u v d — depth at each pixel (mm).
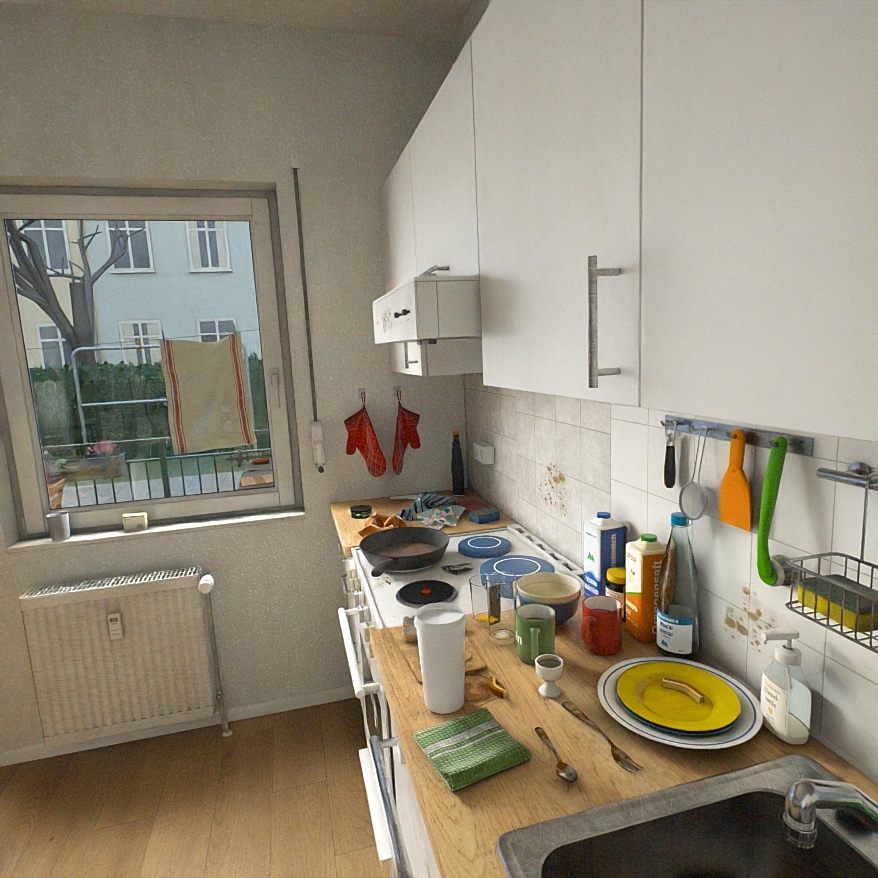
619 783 831
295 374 2358
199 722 2452
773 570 915
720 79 558
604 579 1366
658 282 676
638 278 713
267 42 2161
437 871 939
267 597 2458
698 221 604
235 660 2461
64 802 2072
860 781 813
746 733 891
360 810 1971
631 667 1070
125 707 2236
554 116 881
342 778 2123
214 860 1802
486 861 715
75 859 1830
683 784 818
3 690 2245
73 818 1997
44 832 1943
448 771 839
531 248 1001
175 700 2282
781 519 935
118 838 1903
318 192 2281
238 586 2420
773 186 510
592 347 752
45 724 2175
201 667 2294
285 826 1919
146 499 2405
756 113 521
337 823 1921
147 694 2252
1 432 2224
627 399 758
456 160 1350
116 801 2065
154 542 2310
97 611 2165
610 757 883
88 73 2032
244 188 2305
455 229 1403
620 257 746
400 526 2052
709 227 589
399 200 1979
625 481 1366
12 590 2203
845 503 823
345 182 2302
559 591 1369
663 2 626
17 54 1973
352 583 1775
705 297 604
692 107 598
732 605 1059
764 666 997
